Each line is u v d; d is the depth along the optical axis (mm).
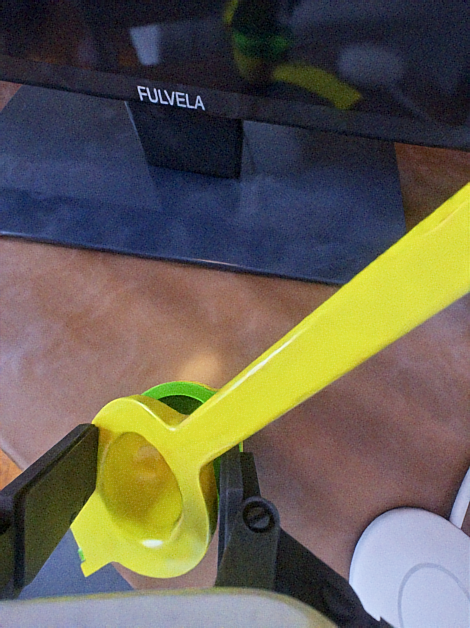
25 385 171
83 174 230
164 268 211
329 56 134
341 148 264
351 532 151
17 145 238
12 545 64
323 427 171
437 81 138
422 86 141
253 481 81
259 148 257
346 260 211
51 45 147
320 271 205
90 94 171
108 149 244
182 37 135
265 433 168
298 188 239
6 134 243
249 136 263
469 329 206
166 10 127
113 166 236
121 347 184
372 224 227
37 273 203
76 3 129
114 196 222
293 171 247
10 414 164
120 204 219
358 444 169
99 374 176
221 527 70
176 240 208
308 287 212
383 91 145
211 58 142
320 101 154
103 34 139
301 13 121
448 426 177
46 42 146
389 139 170
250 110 164
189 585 138
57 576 536
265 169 246
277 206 229
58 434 161
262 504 67
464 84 138
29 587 528
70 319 190
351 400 179
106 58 149
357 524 152
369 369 189
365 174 252
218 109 167
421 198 260
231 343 190
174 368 181
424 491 161
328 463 163
